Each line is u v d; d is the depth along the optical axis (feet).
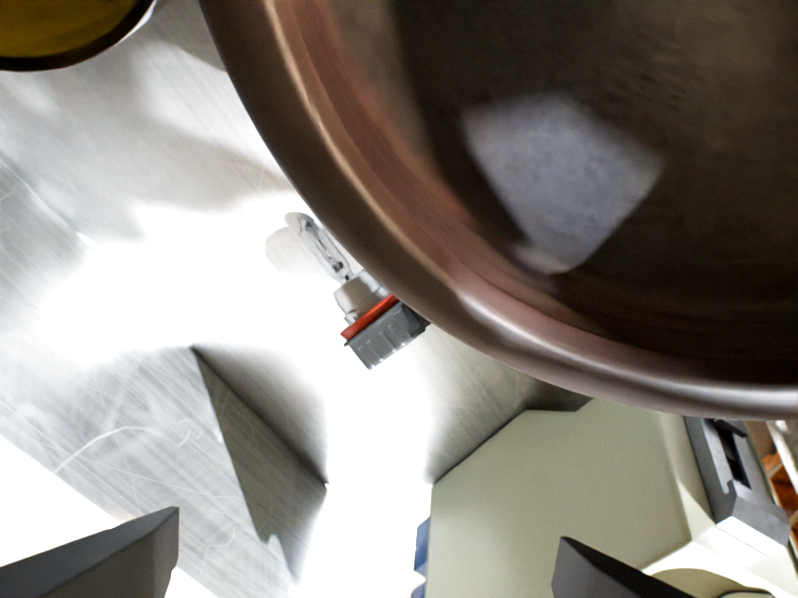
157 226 0.889
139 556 0.334
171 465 0.894
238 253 0.907
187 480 0.909
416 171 0.568
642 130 0.652
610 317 0.608
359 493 1.203
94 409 0.821
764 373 0.584
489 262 0.577
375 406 1.068
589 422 0.899
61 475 0.751
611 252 0.645
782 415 0.592
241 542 0.955
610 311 0.615
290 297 0.947
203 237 0.895
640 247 0.651
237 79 0.442
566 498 0.863
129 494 0.820
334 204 0.491
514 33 0.605
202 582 0.868
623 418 0.847
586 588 0.360
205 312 0.973
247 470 1.021
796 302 0.634
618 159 0.652
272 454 1.087
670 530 0.704
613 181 0.652
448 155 0.592
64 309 0.836
